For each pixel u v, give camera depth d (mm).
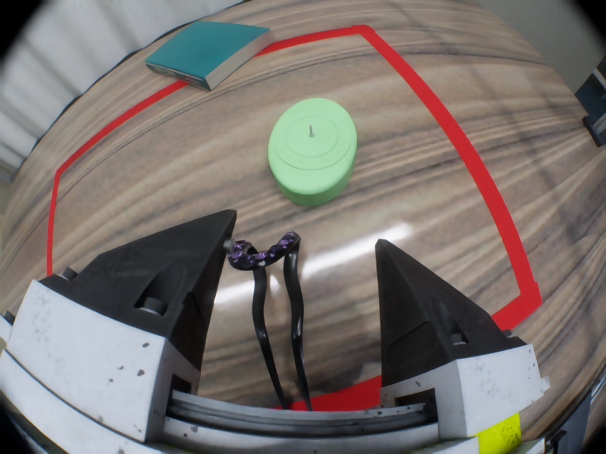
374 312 156
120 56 295
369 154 187
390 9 260
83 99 286
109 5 170
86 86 290
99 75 296
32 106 213
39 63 156
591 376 98
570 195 161
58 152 251
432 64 216
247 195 186
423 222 169
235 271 171
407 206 174
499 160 178
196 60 217
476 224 165
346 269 165
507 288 149
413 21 247
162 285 50
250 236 177
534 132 184
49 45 140
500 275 152
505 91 202
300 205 180
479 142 184
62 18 116
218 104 218
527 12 334
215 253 69
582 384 100
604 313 117
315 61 224
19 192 257
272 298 164
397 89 205
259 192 186
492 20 264
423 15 254
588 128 180
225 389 148
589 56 415
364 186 180
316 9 266
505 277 151
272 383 148
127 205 197
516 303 144
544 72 217
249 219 181
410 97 202
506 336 56
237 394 147
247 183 189
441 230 167
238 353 155
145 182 201
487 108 195
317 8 267
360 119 197
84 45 208
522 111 193
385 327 82
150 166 206
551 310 136
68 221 204
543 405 109
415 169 181
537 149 178
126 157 215
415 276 79
